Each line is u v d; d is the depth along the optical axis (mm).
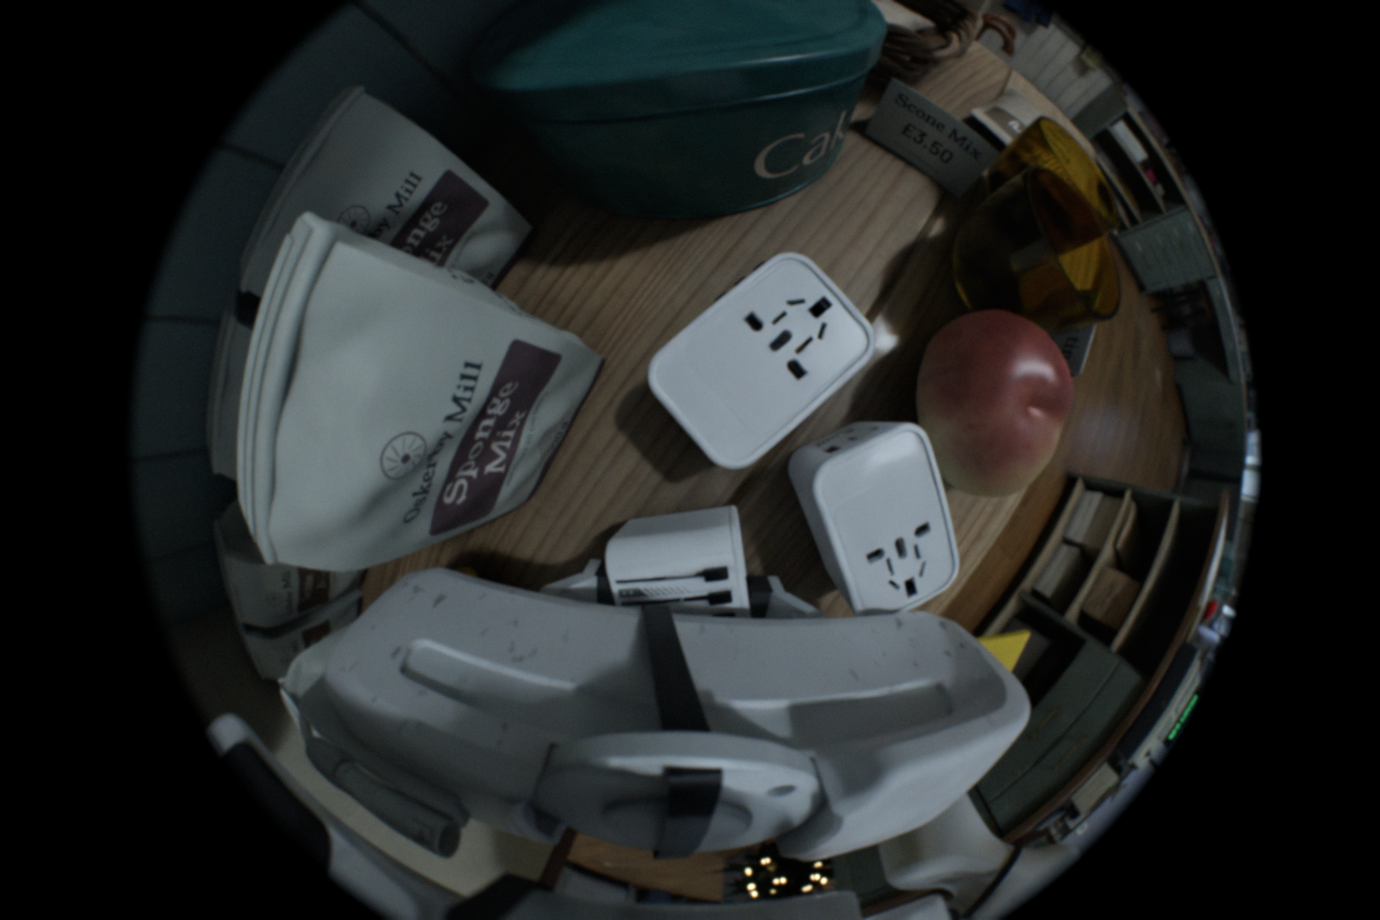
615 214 169
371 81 54
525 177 172
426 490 89
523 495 169
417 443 74
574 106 80
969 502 162
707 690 72
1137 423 830
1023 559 983
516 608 92
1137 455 840
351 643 52
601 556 183
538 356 109
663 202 150
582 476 181
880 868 395
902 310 159
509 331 89
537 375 119
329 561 59
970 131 99
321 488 52
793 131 104
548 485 183
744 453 122
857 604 120
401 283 51
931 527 116
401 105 89
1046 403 88
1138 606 327
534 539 187
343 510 58
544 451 158
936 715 58
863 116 148
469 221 125
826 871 617
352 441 57
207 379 58
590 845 1374
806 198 159
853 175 154
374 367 55
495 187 175
